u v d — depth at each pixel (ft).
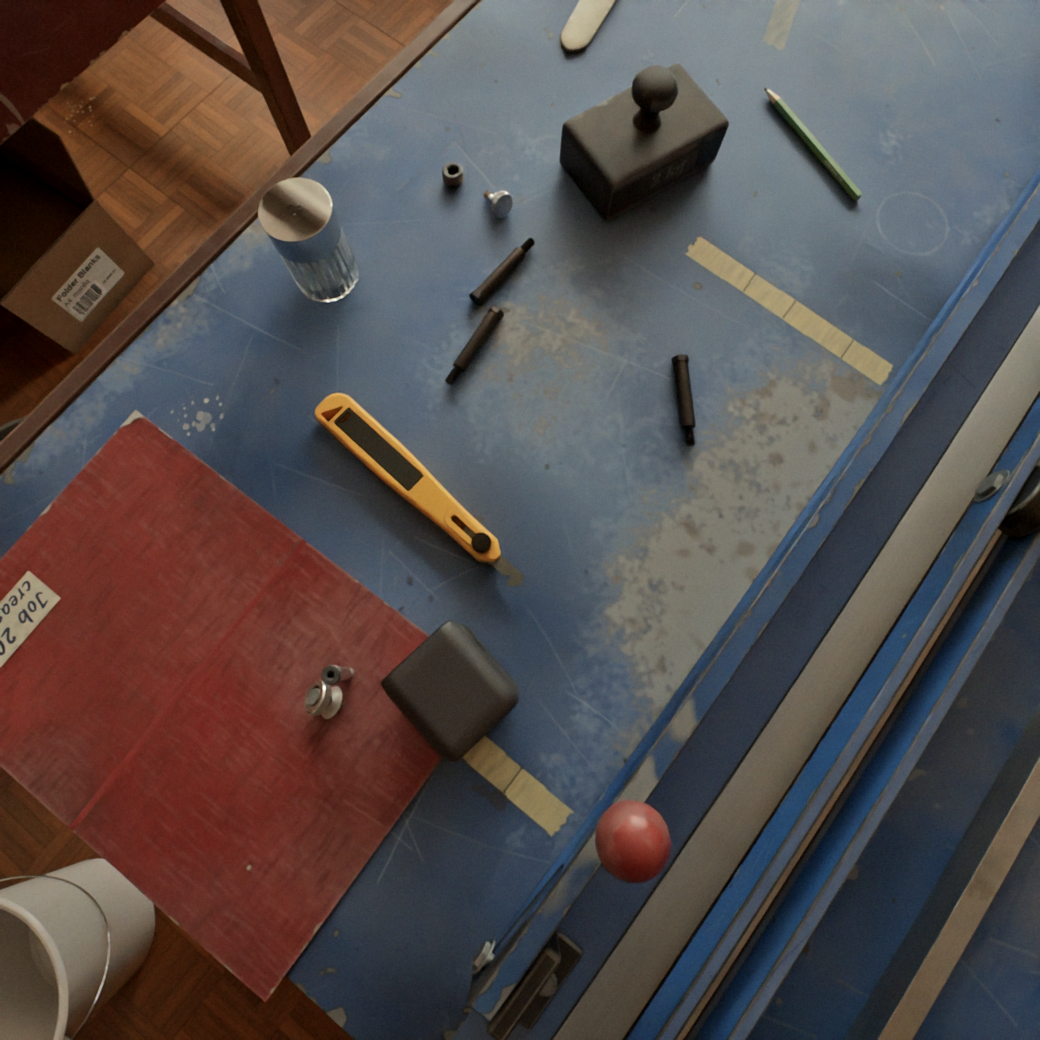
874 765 1.120
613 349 1.445
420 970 1.170
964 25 1.666
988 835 1.177
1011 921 1.196
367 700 1.270
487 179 1.542
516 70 1.614
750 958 1.058
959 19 1.670
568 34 1.622
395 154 1.555
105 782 1.231
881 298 1.481
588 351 1.443
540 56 1.625
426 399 1.415
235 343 1.441
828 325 1.464
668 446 1.396
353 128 1.571
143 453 1.377
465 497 1.367
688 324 1.462
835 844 1.067
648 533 1.354
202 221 4.305
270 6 4.716
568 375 1.430
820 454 1.396
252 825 1.217
